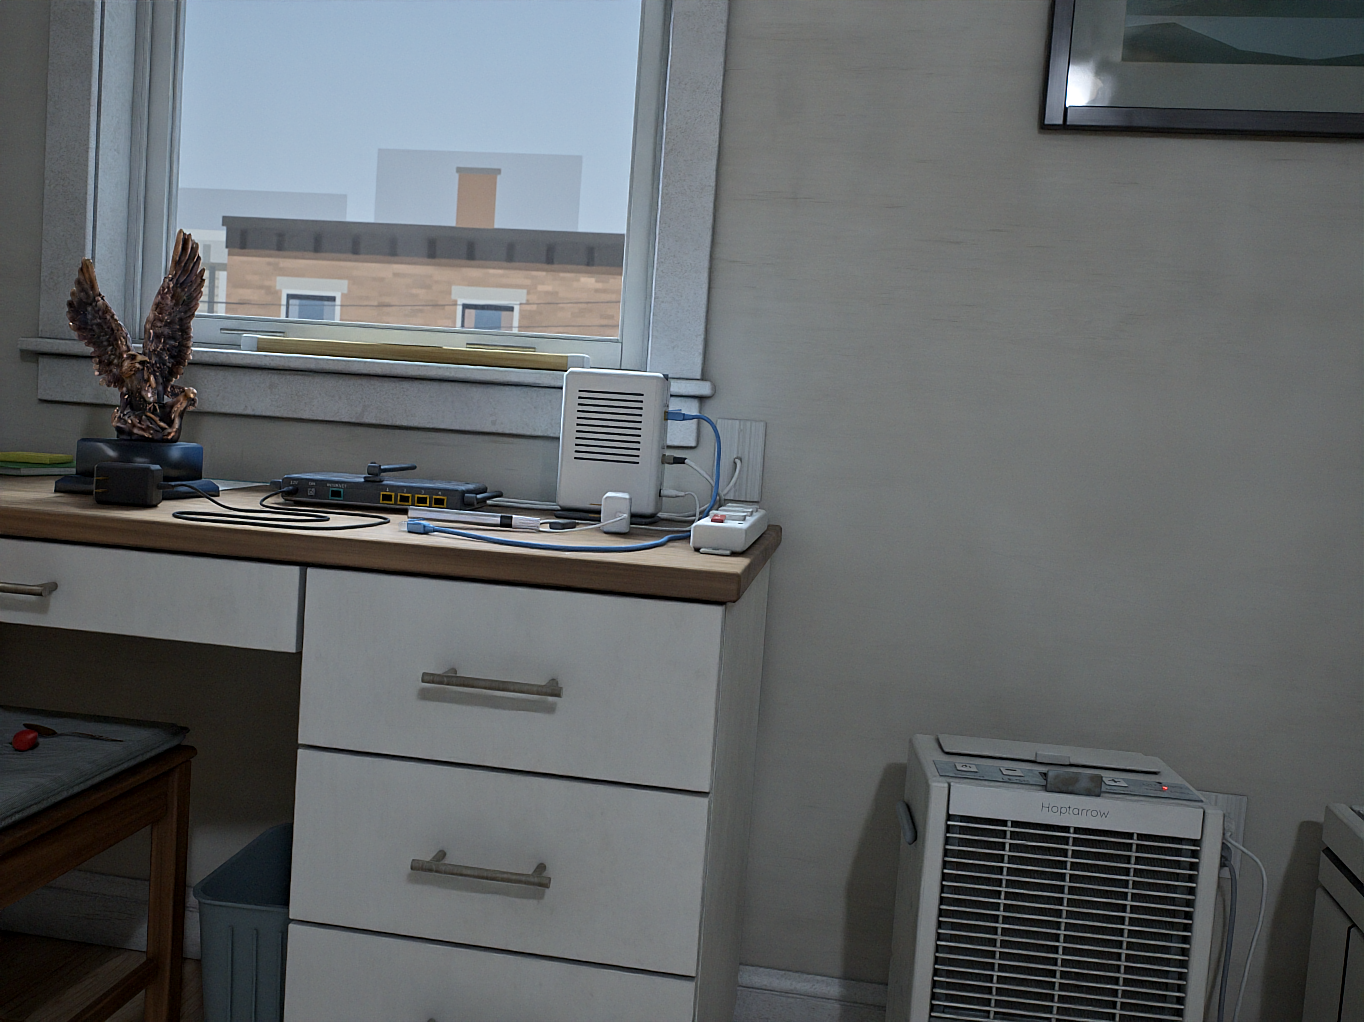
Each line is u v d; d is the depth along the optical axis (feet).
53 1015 5.198
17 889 3.651
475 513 4.010
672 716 3.344
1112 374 5.008
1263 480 4.934
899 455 5.168
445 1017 3.503
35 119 5.742
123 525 3.568
